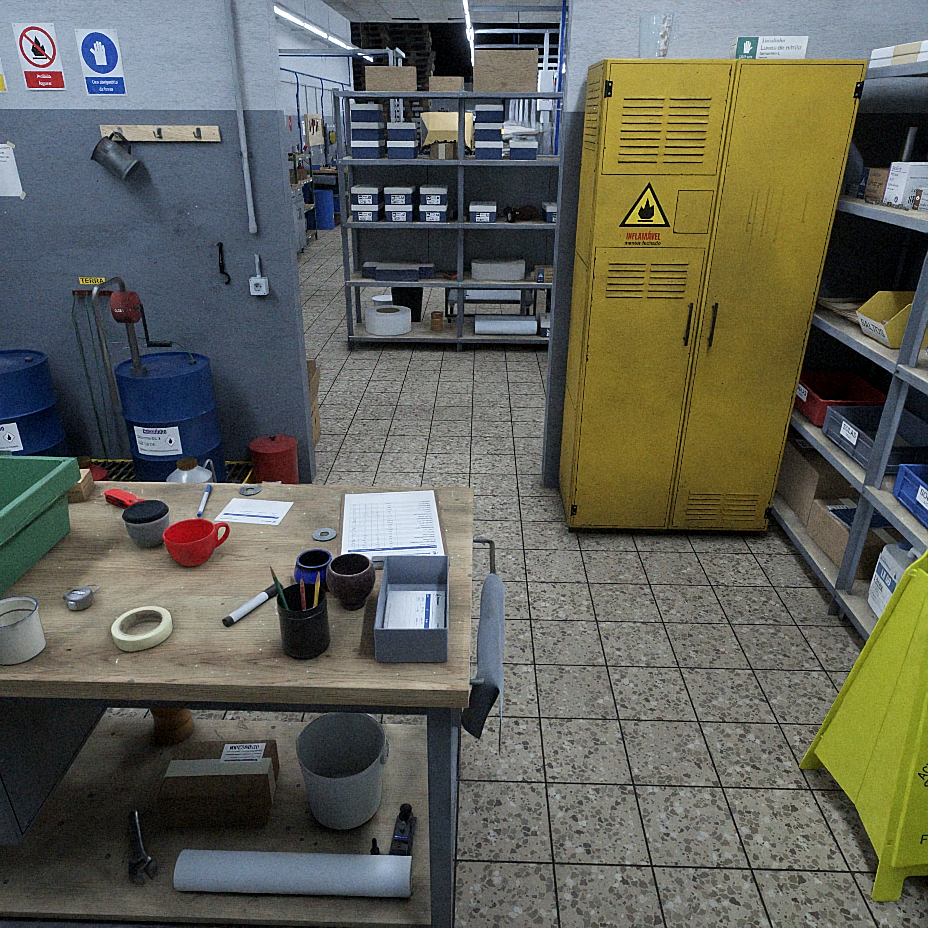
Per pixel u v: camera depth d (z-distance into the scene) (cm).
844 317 291.5
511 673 249.0
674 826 195.4
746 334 285.0
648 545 324.1
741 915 173.6
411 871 158.3
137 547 152.3
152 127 304.6
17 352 343.0
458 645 124.4
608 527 324.4
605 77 248.5
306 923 151.4
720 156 257.8
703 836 192.7
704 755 217.3
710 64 245.5
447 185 565.5
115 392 292.0
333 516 164.5
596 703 236.4
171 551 142.7
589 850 188.9
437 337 585.6
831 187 261.1
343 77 1560.2
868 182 274.8
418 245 606.9
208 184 315.4
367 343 611.9
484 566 308.3
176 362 330.6
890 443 244.9
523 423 453.1
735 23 284.2
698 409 299.0
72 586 139.5
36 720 147.7
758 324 283.1
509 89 512.9
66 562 147.0
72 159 312.6
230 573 143.7
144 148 309.9
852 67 244.7
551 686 243.4
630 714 232.1
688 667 252.1
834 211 264.6
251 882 152.8
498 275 574.7
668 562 311.8
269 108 301.9
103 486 177.3
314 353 585.3
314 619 118.3
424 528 158.9
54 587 139.2
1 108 304.8
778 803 202.1
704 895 178.1
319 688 115.5
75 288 336.8
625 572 304.7
